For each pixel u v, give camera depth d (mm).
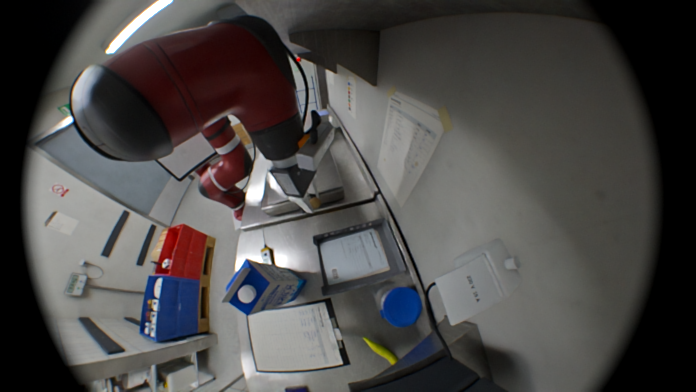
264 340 259
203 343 525
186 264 814
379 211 508
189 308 645
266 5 52
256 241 461
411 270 338
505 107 71
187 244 902
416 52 144
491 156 110
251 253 432
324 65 580
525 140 63
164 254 739
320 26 149
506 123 77
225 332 743
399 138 311
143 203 965
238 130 2222
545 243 54
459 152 159
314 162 153
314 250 439
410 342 251
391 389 85
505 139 85
